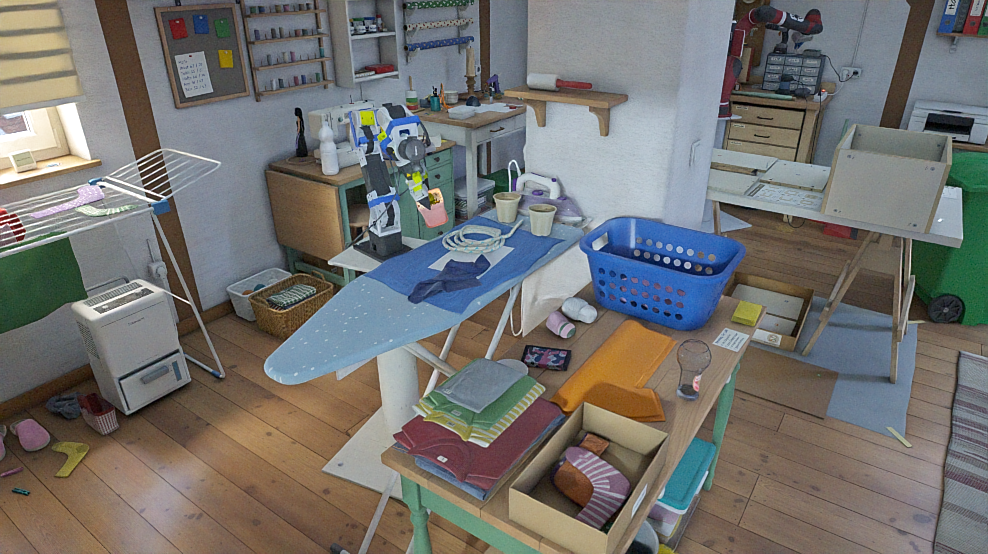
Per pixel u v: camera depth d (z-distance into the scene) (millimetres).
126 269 2818
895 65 4178
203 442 2412
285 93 3286
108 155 2625
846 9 4219
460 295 1613
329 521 2062
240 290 3318
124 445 2394
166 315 2546
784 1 4421
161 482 2219
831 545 1955
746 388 2701
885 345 3006
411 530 2029
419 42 4028
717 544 1968
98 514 2081
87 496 2154
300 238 3327
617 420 1289
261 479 2235
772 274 3733
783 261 3899
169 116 2801
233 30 2937
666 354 1624
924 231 2341
